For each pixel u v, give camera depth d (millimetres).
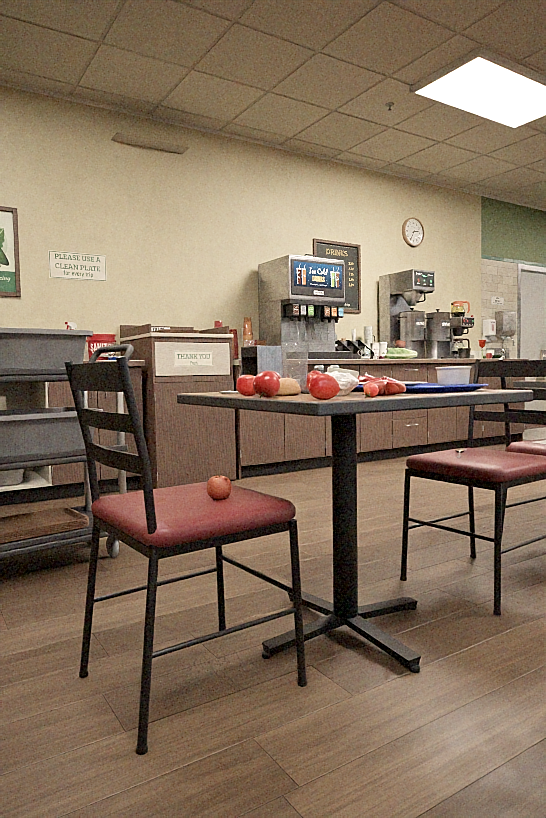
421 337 5565
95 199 4324
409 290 5490
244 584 2174
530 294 8194
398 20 3336
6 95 3965
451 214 6443
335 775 1135
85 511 2747
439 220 6343
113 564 2429
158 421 3913
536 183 6350
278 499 1456
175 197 4668
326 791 1091
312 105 4398
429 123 4755
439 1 3167
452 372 1611
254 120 4643
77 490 3814
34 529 2286
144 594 2091
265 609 1941
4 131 3969
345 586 1725
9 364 2184
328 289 4848
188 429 4036
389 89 4165
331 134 4947
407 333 5577
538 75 3955
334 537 1737
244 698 1411
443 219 6377
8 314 4034
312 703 1384
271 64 3797
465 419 5628
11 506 3544
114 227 4411
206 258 4840
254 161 5050
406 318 5574
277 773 1143
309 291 4742
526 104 4330
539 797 1064
